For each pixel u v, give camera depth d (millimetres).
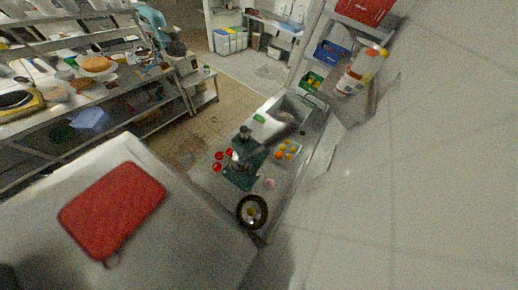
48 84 1006
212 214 328
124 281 233
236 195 817
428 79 324
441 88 269
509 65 172
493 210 118
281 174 953
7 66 985
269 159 1005
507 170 124
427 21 536
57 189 288
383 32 886
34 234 239
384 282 163
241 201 753
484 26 249
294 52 3369
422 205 179
